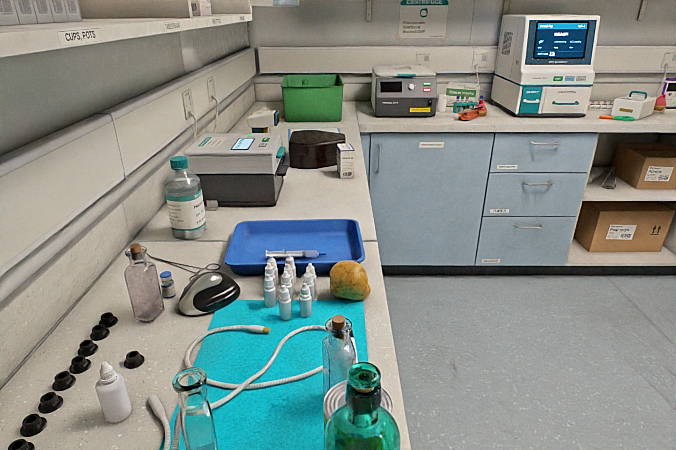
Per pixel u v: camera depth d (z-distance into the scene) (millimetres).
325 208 1246
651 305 2362
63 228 829
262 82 2640
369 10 2459
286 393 644
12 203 649
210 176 1215
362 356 712
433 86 2226
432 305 2365
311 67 2567
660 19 2480
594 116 2287
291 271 852
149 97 1122
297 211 1229
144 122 1089
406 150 2226
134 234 1093
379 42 2541
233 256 969
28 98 736
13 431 592
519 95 2212
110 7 848
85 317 809
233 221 1172
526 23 2134
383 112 2252
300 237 1083
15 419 609
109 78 995
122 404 596
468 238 2437
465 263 2506
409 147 2219
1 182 628
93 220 931
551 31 2141
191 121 1440
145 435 586
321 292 879
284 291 774
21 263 720
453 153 2231
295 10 2472
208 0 1103
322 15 2482
